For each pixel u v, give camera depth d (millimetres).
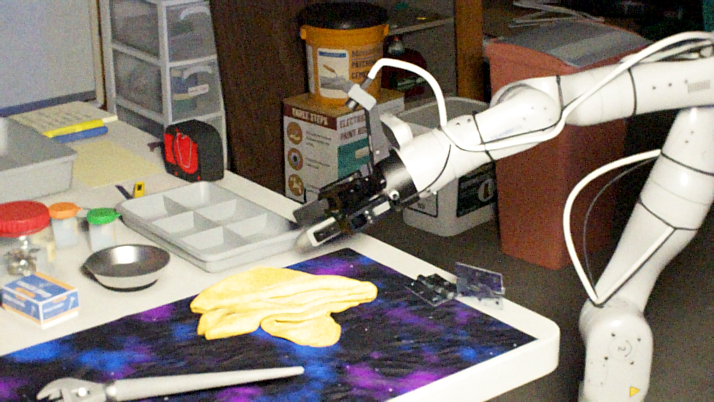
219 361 1529
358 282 1674
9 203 1740
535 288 3487
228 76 4019
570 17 4476
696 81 1727
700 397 2952
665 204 1824
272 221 1873
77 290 1633
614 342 1870
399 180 1675
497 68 3493
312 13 3870
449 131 1681
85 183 2081
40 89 4193
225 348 1559
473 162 1699
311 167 3921
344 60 3820
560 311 3358
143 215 1934
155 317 1636
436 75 4954
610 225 3723
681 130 1827
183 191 1974
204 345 1566
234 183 2077
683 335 3232
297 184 3984
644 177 4263
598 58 3380
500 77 3496
